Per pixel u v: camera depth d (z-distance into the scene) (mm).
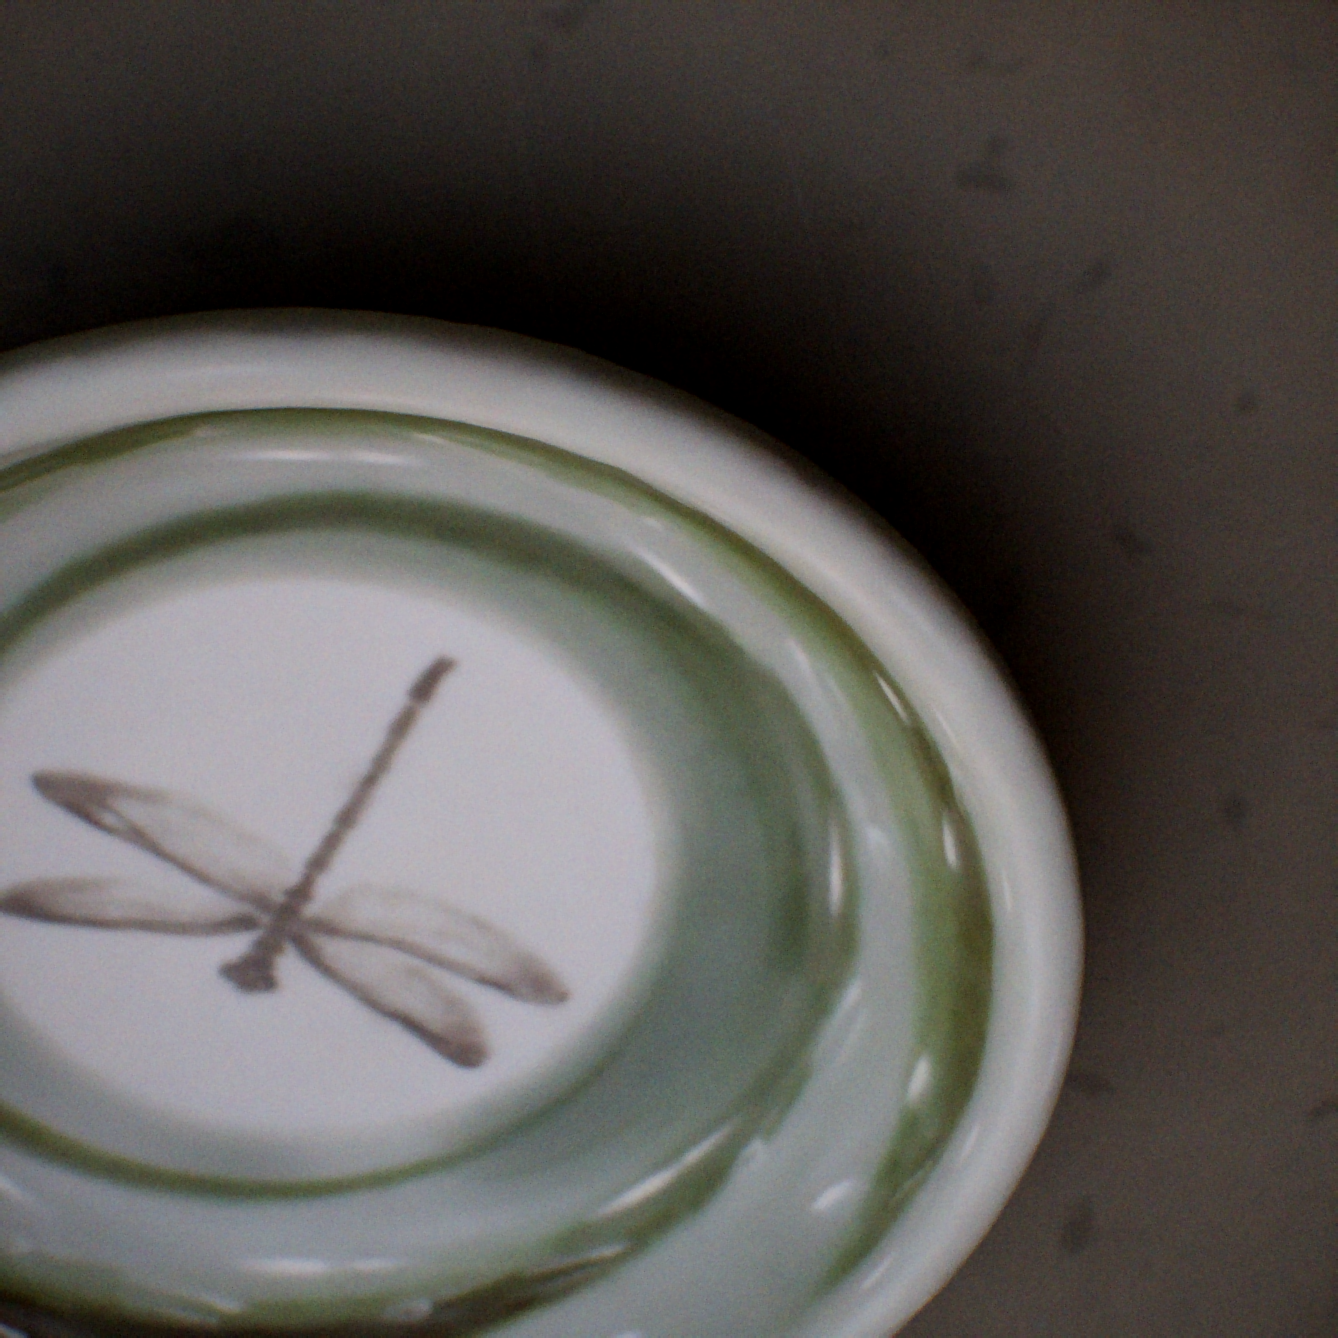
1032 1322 262
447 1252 239
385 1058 231
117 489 201
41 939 223
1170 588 222
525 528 205
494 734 216
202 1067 231
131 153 200
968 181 204
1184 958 241
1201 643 225
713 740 216
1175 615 224
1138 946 240
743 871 222
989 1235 256
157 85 197
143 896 222
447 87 199
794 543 190
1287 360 212
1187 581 222
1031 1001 211
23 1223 234
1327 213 206
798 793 217
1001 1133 218
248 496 203
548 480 201
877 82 200
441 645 211
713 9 197
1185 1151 252
